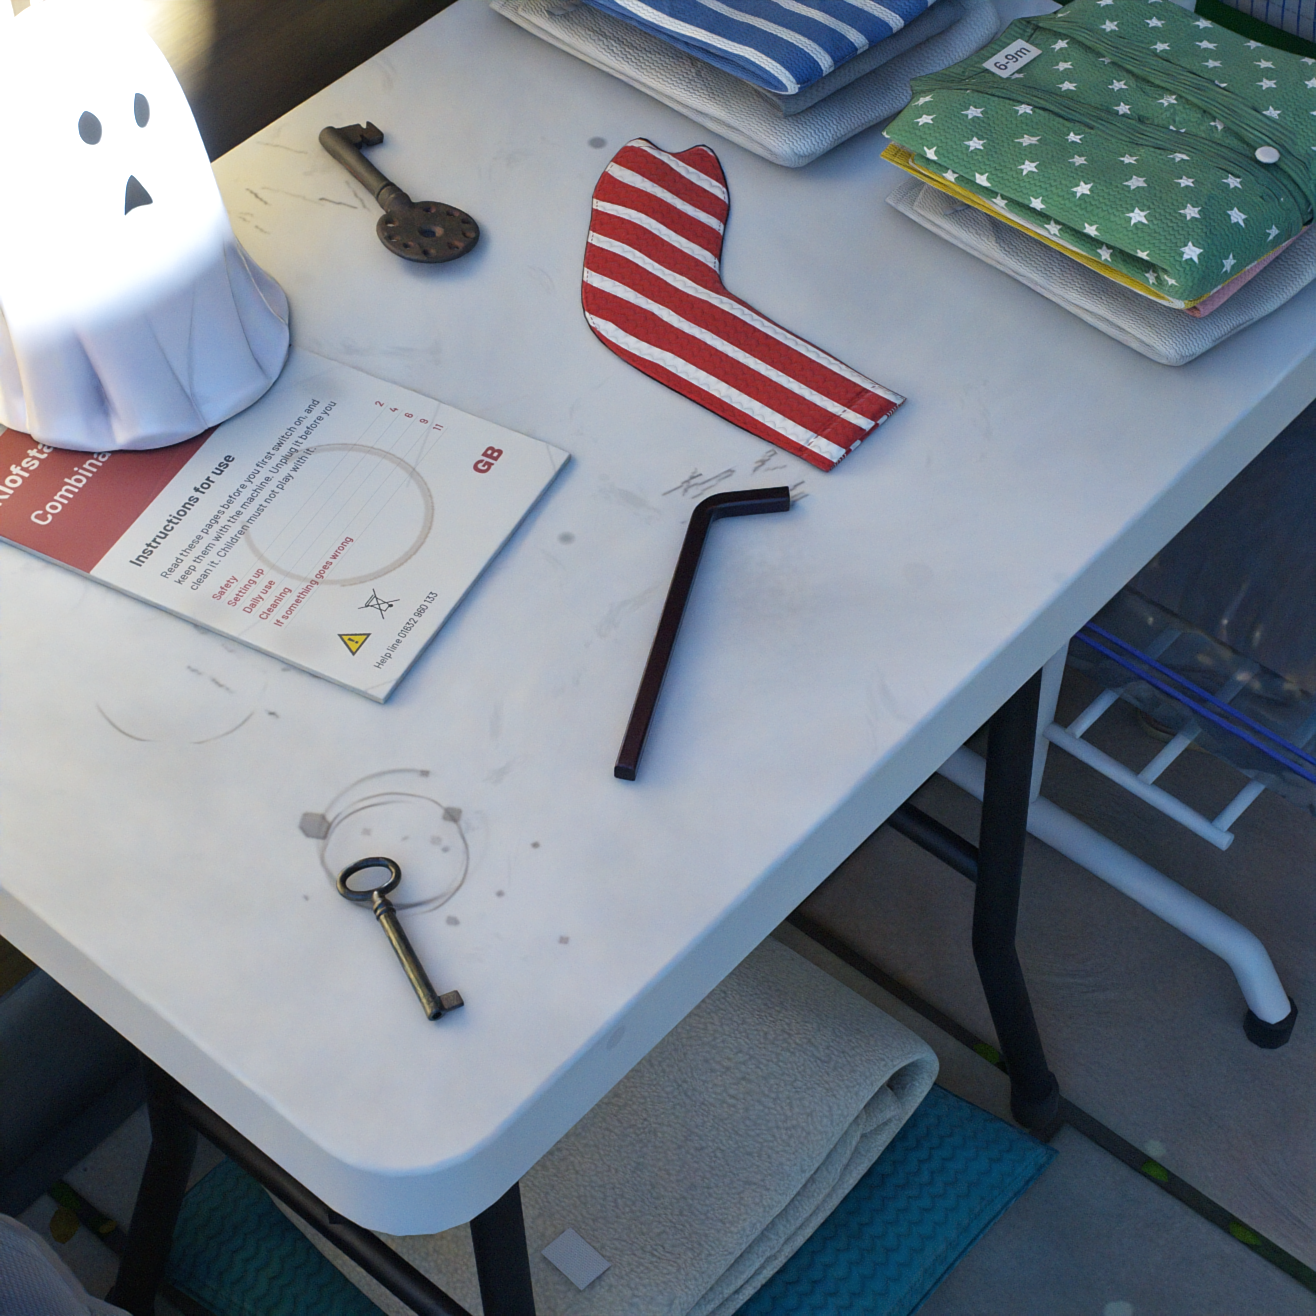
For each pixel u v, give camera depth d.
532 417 1.158
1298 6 1.400
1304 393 1.217
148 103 1.072
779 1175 1.540
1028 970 1.851
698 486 1.134
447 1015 0.968
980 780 1.861
